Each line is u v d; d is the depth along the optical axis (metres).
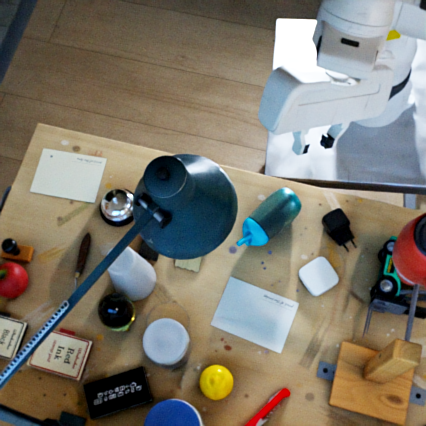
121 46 2.405
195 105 2.297
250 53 2.356
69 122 2.308
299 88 0.747
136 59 2.381
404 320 1.236
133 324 1.269
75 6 2.482
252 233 1.250
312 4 2.412
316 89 0.761
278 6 2.419
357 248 1.291
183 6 2.448
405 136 1.410
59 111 2.326
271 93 0.771
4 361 1.261
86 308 1.286
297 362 1.222
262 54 2.351
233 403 1.204
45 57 2.411
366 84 0.824
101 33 2.431
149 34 2.415
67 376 1.226
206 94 2.309
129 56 2.387
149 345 1.175
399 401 1.169
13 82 2.382
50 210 1.365
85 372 1.243
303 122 0.800
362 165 1.393
